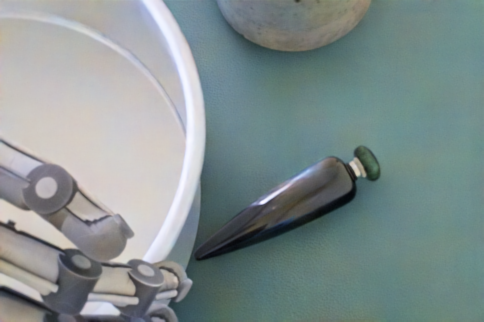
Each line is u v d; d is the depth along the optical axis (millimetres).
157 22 537
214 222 577
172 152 590
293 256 568
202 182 585
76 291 343
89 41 617
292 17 583
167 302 557
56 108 603
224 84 606
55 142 596
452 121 591
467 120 591
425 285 559
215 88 605
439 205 574
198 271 568
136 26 575
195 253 561
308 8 577
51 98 605
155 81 605
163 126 596
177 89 568
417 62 605
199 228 576
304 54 610
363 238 570
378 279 562
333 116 596
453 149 585
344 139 590
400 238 569
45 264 342
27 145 596
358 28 614
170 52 539
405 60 606
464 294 557
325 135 592
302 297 560
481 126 589
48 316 352
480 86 598
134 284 355
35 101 605
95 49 615
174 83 570
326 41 608
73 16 615
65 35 619
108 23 600
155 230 575
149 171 587
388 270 563
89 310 561
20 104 605
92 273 345
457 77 600
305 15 582
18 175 343
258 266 567
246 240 559
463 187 577
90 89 606
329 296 560
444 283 559
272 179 584
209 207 580
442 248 566
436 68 603
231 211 579
